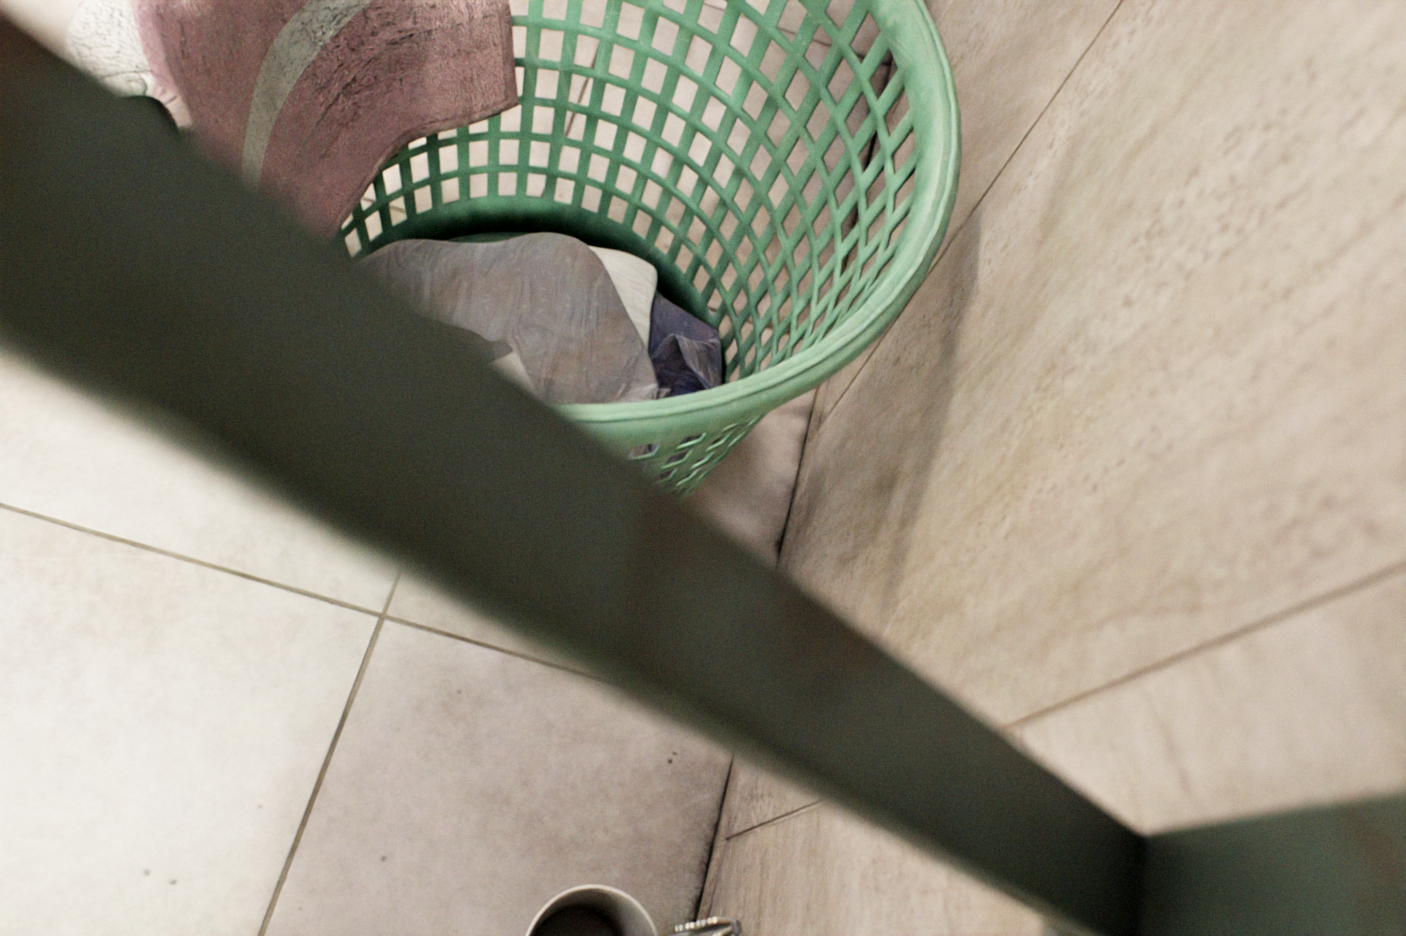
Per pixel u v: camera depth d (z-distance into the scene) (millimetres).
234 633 728
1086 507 343
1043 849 180
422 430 98
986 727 170
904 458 566
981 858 164
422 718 730
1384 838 155
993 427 449
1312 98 286
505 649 758
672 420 451
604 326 768
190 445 83
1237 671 243
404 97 710
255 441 86
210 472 87
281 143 634
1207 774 243
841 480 696
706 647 123
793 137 680
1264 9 328
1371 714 201
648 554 118
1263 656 236
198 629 725
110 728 693
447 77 710
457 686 742
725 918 563
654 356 792
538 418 108
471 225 857
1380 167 249
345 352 93
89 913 653
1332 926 160
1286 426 254
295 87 629
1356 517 221
